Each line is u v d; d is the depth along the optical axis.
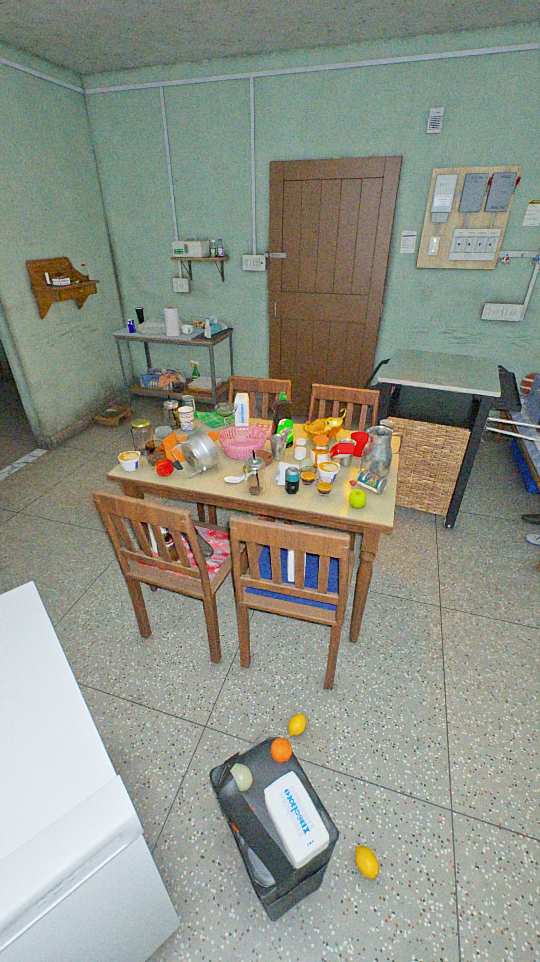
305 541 1.251
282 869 0.993
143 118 3.276
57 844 0.622
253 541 1.309
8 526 2.665
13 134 2.804
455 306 3.290
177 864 1.262
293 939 1.130
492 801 1.395
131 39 2.639
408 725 1.606
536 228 2.898
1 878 0.590
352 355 3.693
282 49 2.803
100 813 0.654
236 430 1.987
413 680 1.763
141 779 1.455
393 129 2.858
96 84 3.253
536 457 2.573
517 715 1.636
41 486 3.066
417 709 1.658
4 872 0.595
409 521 2.690
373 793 1.416
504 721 1.617
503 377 2.567
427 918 1.162
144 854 0.802
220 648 1.819
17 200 2.908
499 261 3.057
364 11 2.301
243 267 3.591
